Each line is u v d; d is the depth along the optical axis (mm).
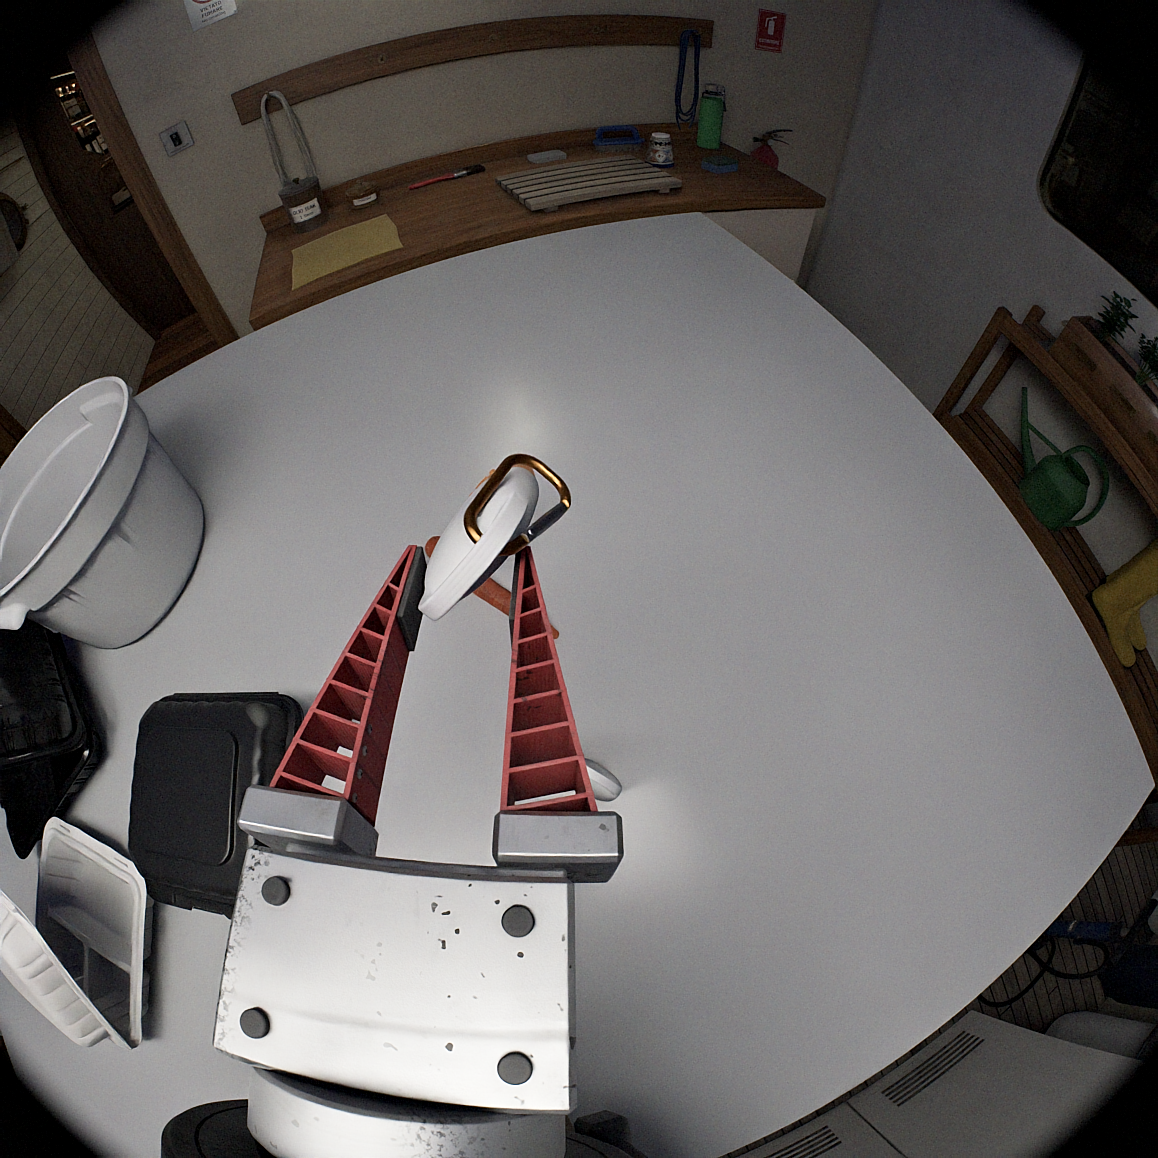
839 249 1729
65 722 350
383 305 745
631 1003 322
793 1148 662
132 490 394
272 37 605
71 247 1561
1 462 972
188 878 301
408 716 439
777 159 1298
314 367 679
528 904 82
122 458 369
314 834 96
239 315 1251
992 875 336
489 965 73
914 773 392
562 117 1107
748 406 598
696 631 467
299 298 843
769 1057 289
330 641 475
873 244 1548
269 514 552
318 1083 54
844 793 390
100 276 1847
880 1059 271
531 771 116
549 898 83
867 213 1485
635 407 600
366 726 121
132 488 389
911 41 803
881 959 318
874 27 870
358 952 72
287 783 111
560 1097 57
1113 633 962
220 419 645
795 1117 255
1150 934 752
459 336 684
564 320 690
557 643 467
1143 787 338
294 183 933
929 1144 453
